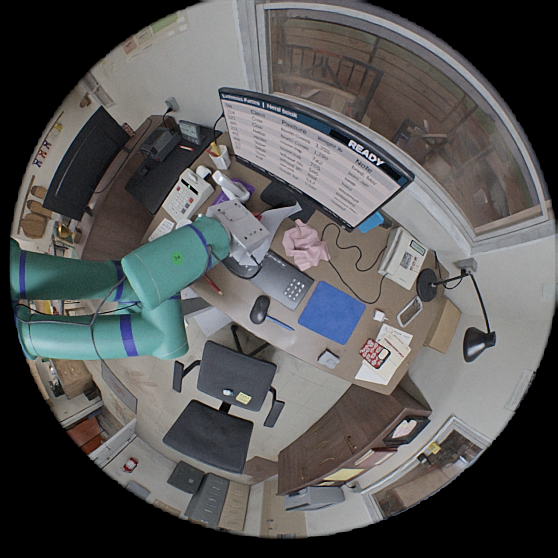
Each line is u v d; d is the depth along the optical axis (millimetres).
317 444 908
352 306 631
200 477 850
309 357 614
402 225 715
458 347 747
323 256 627
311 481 501
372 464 473
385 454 485
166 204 646
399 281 625
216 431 565
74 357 102
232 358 877
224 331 1337
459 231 465
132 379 1232
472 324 711
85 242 596
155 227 661
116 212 798
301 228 659
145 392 1221
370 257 655
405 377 1114
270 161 481
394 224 672
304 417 1247
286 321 628
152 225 662
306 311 628
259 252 587
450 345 844
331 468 553
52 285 121
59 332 84
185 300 912
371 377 601
